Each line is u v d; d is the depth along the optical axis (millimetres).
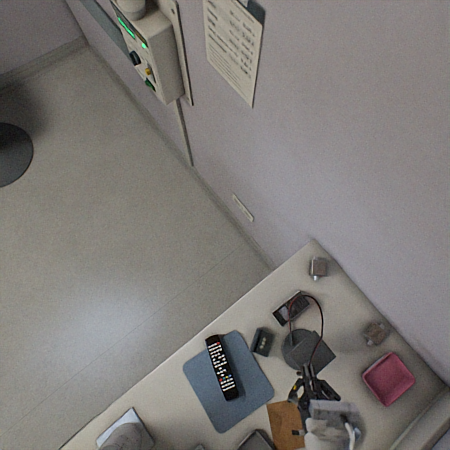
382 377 959
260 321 1004
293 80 644
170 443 906
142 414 926
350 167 669
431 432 880
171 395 941
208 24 774
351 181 697
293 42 574
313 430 617
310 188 878
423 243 624
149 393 942
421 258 660
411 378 945
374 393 922
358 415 595
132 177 2099
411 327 897
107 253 1953
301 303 1004
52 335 1815
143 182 2090
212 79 964
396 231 674
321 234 1015
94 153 2145
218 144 1314
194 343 983
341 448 631
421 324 838
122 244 1970
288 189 1007
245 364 964
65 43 2276
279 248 1544
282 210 1173
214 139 1316
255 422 923
